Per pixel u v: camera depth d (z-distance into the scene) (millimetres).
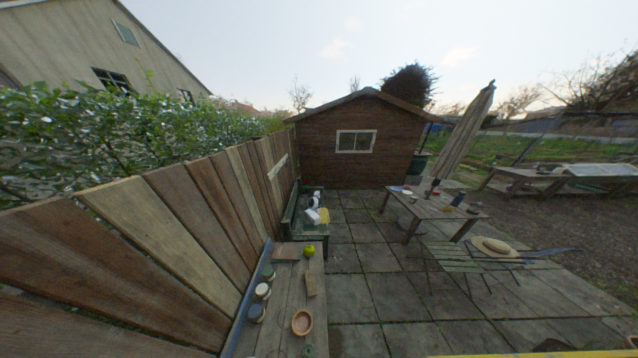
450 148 1551
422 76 20414
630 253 1829
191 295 474
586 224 2348
